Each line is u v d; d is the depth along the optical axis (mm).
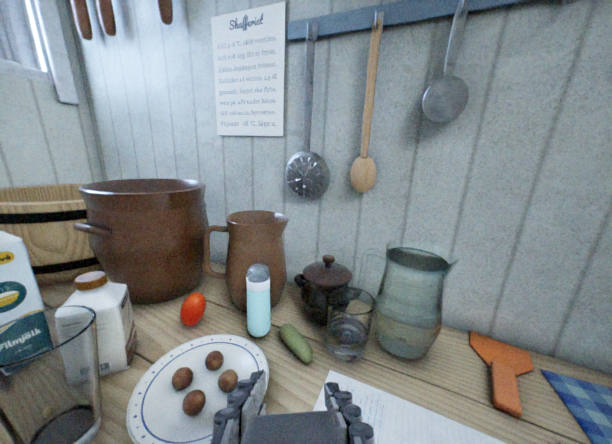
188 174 728
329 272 485
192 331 465
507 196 424
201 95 642
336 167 537
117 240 459
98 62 775
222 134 638
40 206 537
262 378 208
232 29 558
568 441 317
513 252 439
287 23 509
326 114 519
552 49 363
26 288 362
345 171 531
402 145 473
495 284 463
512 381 376
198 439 282
